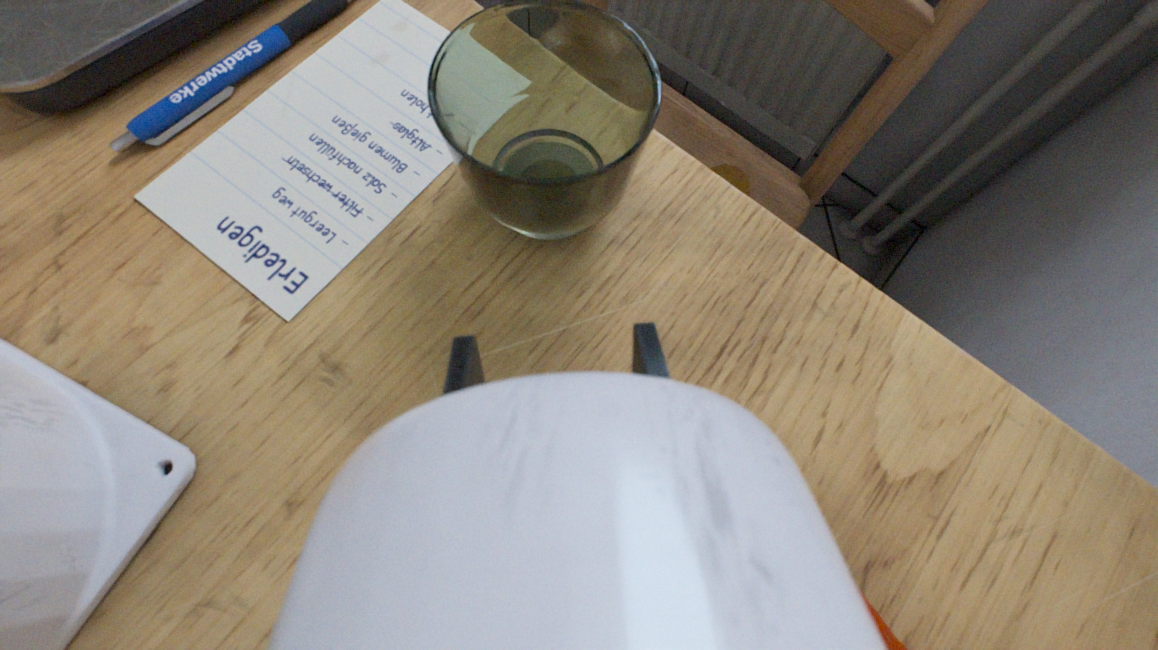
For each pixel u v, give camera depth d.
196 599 0.168
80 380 0.190
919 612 0.178
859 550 0.183
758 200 0.583
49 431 0.160
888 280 0.980
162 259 0.207
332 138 0.228
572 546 0.051
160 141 0.222
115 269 0.204
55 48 0.211
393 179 0.223
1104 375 0.327
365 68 0.242
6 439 0.145
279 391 0.192
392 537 0.055
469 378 0.093
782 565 0.054
